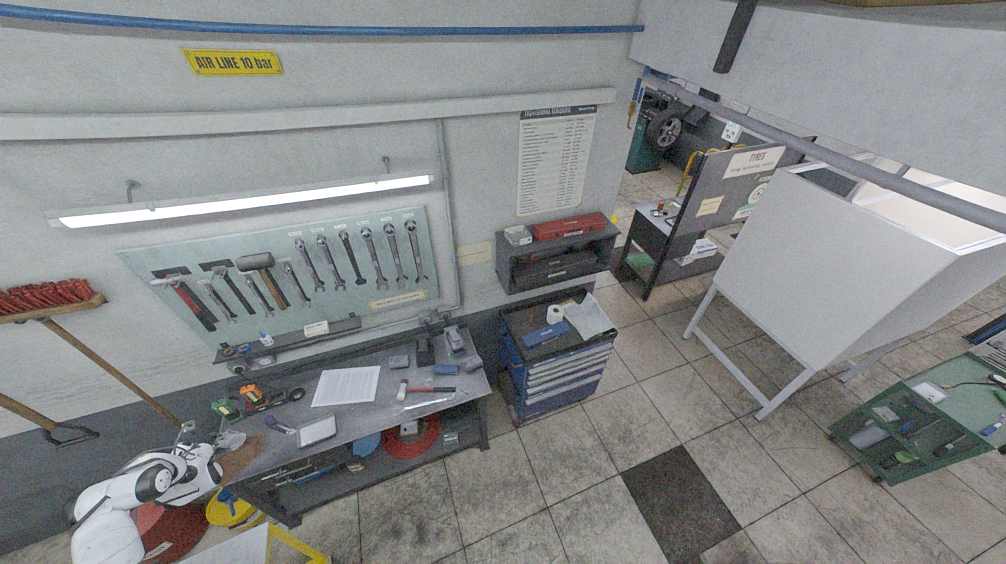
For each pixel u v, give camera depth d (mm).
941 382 2468
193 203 1297
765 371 3428
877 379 3435
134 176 1296
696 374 3362
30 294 1362
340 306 1975
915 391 2356
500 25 1404
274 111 1286
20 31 1032
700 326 3802
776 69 1117
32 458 1912
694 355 3521
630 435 2906
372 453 2502
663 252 3539
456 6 1313
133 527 1177
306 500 2285
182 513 2181
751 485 2684
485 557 2290
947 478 2829
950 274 1943
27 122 1110
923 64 850
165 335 1726
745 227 2719
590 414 3020
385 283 1931
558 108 1717
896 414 2654
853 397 3278
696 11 1319
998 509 2711
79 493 1173
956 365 2579
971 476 2856
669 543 2398
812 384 3352
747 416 3081
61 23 1041
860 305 2157
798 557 2392
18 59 1060
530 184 1943
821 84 1022
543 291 2609
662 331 3725
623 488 2618
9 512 2089
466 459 2710
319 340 2096
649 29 1533
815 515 2572
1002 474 2888
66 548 2294
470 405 2793
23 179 1215
